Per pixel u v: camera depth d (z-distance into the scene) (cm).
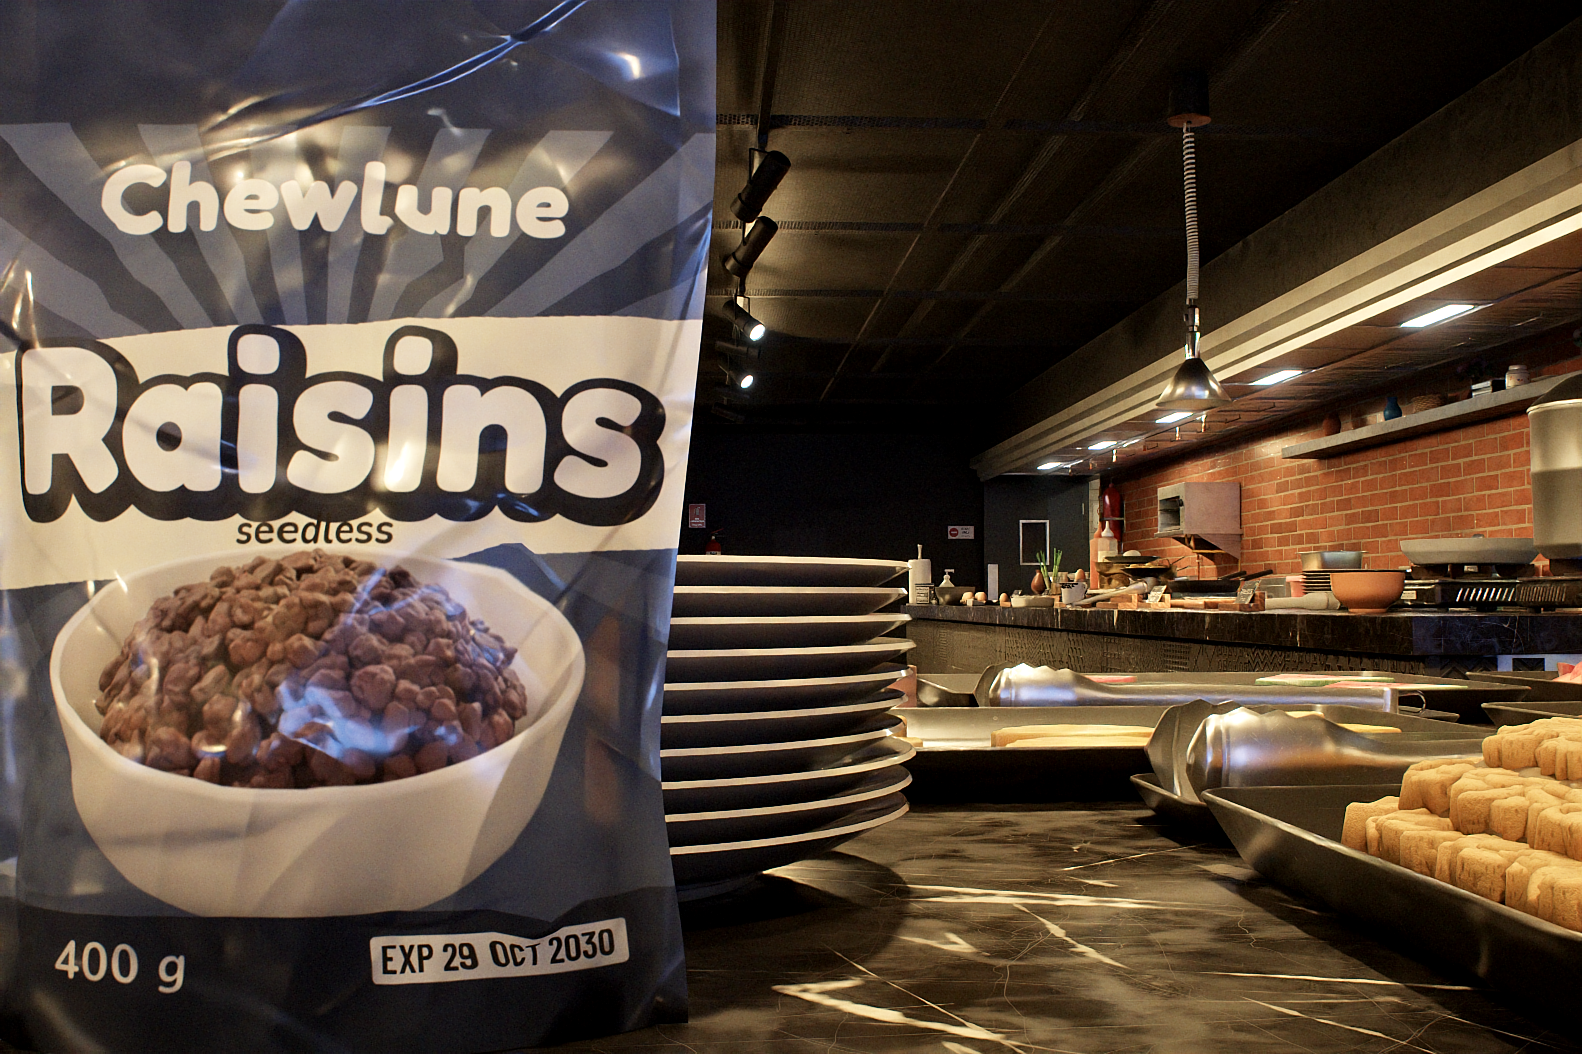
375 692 25.9
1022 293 792.4
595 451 28.0
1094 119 504.2
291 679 25.5
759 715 36.7
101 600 26.1
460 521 26.7
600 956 27.6
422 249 27.9
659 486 28.9
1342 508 850.2
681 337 29.1
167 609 25.8
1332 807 45.7
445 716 26.1
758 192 513.9
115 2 28.3
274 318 27.1
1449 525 726.5
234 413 26.7
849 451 1470.0
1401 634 244.6
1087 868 45.2
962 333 911.4
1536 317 591.1
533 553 27.1
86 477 26.8
